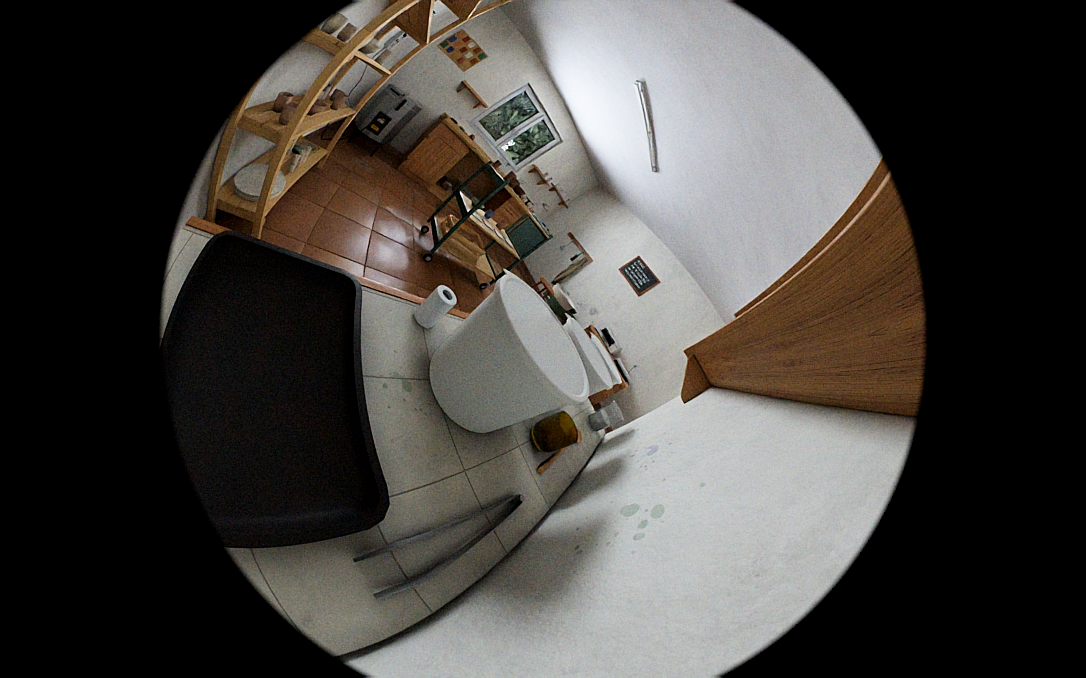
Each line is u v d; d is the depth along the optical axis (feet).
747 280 5.083
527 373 0.762
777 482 0.295
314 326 0.539
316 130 1.681
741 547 0.200
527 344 0.769
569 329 1.668
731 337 1.068
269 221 1.116
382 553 0.315
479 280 7.194
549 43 2.827
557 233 13.566
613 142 6.898
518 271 12.642
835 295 0.205
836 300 0.206
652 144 4.916
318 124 0.781
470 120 6.309
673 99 2.546
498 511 0.826
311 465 0.315
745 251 4.444
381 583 0.221
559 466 1.500
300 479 0.254
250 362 0.235
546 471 1.337
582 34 1.850
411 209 5.433
